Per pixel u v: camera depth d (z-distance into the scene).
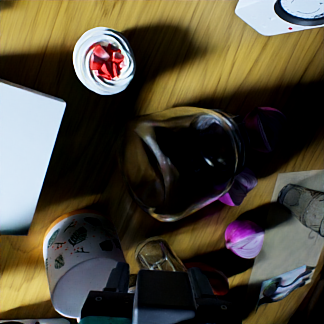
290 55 0.396
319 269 0.704
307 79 0.430
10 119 0.217
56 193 0.307
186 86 0.335
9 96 0.211
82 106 0.286
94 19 0.263
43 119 0.228
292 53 0.396
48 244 0.290
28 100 0.218
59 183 0.305
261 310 0.636
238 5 0.315
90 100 0.288
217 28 0.326
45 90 0.265
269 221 0.521
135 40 0.287
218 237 0.468
